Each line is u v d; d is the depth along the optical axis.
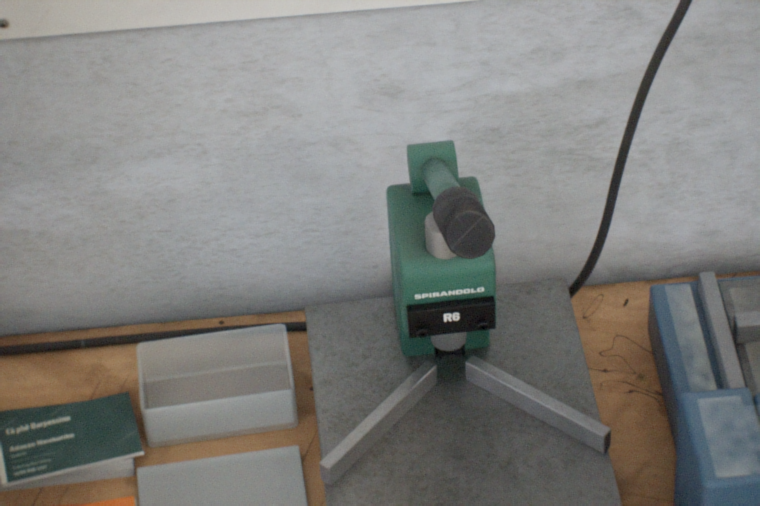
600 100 1.328
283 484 1.309
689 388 1.286
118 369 1.389
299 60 1.286
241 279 1.406
